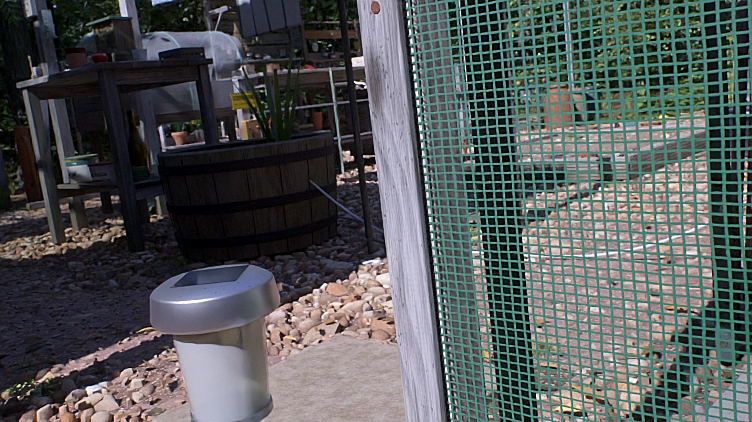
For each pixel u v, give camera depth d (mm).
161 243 3032
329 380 1267
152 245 3027
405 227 510
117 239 3294
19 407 1373
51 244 3340
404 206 507
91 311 1999
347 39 2188
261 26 3090
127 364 1510
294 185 2453
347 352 1401
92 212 4533
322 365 1345
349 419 1100
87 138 8222
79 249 3133
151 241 3117
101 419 1244
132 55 3262
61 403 1383
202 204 2424
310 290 1958
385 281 1964
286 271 2223
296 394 1221
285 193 2441
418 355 527
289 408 1166
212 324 492
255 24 3118
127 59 3229
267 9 3037
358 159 2244
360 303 1748
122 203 2828
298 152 2445
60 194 3329
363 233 2717
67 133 3701
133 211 2831
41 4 3595
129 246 2859
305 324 1642
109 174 3095
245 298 502
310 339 1552
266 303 517
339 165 5320
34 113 3223
